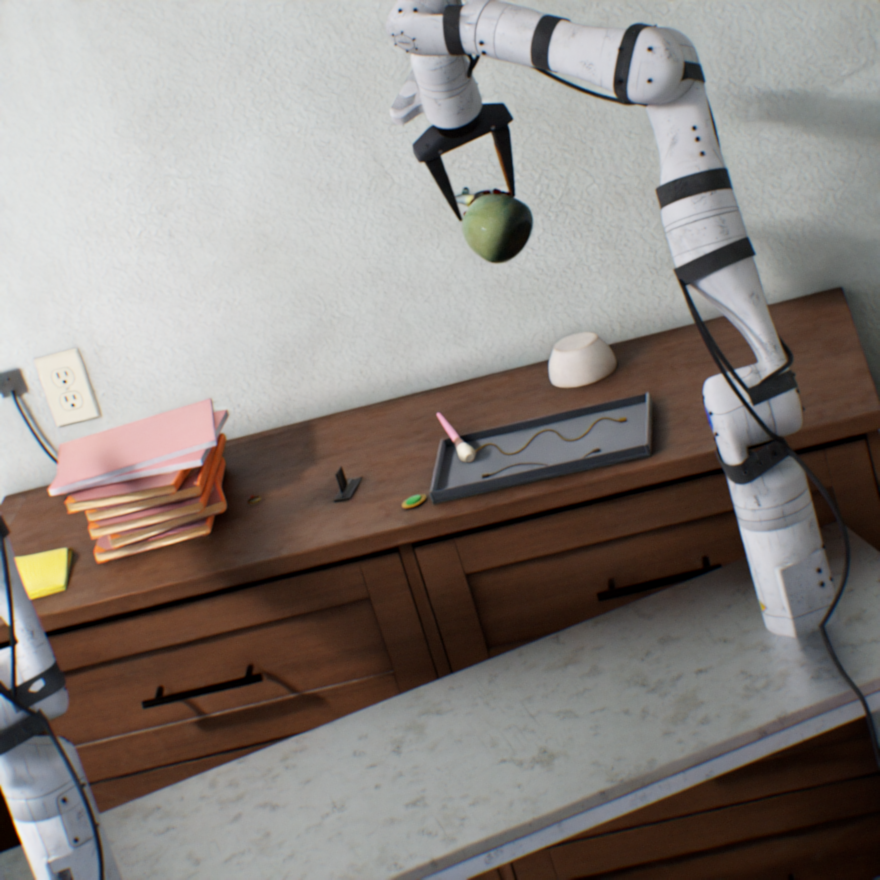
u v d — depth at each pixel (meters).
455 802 3.007
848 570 3.074
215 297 3.850
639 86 3.069
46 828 2.940
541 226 3.795
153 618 3.510
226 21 3.705
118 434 3.741
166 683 3.553
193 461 3.590
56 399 3.910
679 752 2.971
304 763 3.197
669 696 3.098
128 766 3.591
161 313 3.862
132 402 3.913
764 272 3.807
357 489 3.600
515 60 3.172
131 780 3.598
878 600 3.175
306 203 3.795
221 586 3.477
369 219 3.800
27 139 3.776
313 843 3.011
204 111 3.752
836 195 3.763
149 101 3.750
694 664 3.154
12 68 3.740
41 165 3.789
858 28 3.677
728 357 3.670
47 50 3.728
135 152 3.777
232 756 3.580
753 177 3.758
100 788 3.604
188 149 3.773
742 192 3.766
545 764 3.030
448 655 3.514
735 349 3.691
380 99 3.737
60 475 3.651
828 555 3.323
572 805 2.935
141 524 3.595
